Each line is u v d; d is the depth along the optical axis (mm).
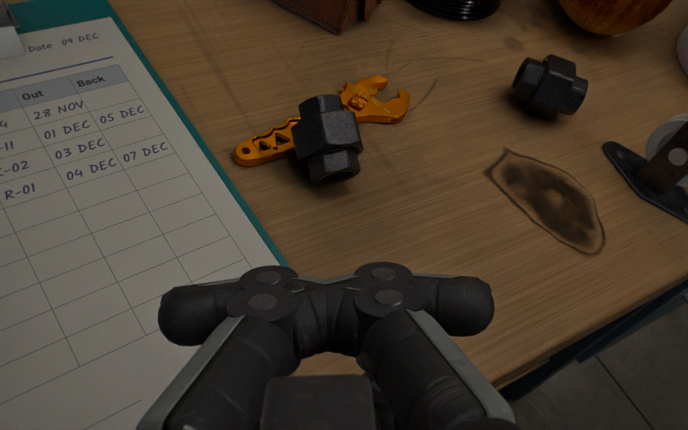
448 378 119
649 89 539
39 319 296
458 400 113
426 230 389
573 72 454
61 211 332
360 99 437
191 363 127
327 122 362
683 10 637
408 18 520
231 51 446
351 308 148
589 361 1320
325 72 455
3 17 390
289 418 73
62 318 299
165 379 293
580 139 477
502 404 113
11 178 337
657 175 447
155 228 339
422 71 482
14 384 276
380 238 377
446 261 378
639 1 504
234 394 120
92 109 378
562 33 560
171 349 302
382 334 137
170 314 152
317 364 320
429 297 155
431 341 131
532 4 578
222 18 465
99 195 343
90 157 357
